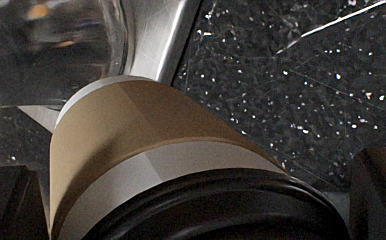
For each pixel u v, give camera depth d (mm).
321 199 141
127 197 134
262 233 127
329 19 401
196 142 152
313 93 427
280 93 442
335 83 414
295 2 411
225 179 131
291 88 436
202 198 128
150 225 126
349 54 402
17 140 655
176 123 161
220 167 137
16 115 641
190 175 131
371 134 412
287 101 441
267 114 455
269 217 127
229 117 477
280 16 421
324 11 402
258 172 135
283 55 430
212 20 455
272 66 439
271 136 460
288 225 128
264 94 451
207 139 153
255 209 127
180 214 126
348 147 425
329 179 443
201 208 126
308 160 448
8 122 654
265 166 145
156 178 136
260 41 437
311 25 410
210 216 124
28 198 136
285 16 419
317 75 420
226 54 459
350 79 407
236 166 138
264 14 428
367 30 389
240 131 476
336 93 417
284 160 461
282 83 439
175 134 153
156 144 150
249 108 463
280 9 420
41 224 146
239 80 460
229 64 460
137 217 127
